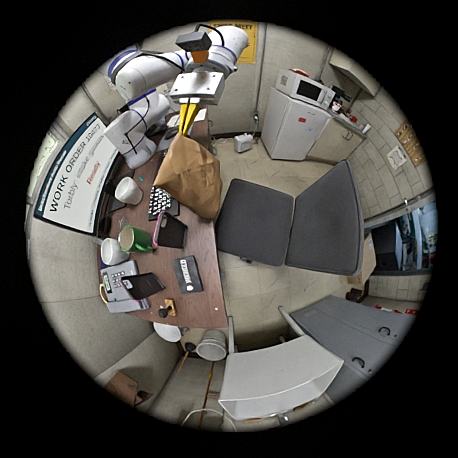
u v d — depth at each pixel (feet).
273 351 1.177
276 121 2.745
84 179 0.563
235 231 2.026
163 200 1.188
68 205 0.366
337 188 0.954
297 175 4.091
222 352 2.149
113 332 0.737
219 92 0.391
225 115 3.375
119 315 1.114
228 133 4.350
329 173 1.125
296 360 0.772
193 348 2.467
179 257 1.107
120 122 0.623
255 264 3.355
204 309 0.980
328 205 1.101
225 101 2.711
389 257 1.699
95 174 0.739
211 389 0.866
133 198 1.116
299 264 1.419
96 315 0.604
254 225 2.076
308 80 0.842
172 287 1.032
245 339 2.723
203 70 0.237
